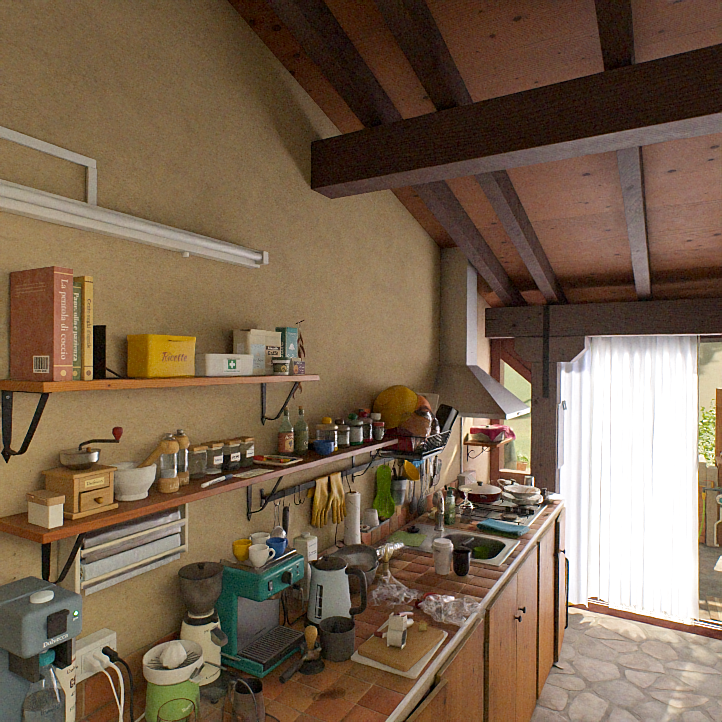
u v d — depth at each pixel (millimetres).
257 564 1616
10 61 1231
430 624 1906
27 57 1264
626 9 1521
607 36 1617
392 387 2691
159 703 1339
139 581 1546
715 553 5287
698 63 1571
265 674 1561
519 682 2535
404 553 2614
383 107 2151
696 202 2651
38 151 1288
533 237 3118
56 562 1336
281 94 2083
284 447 1986
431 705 1540
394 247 2946
